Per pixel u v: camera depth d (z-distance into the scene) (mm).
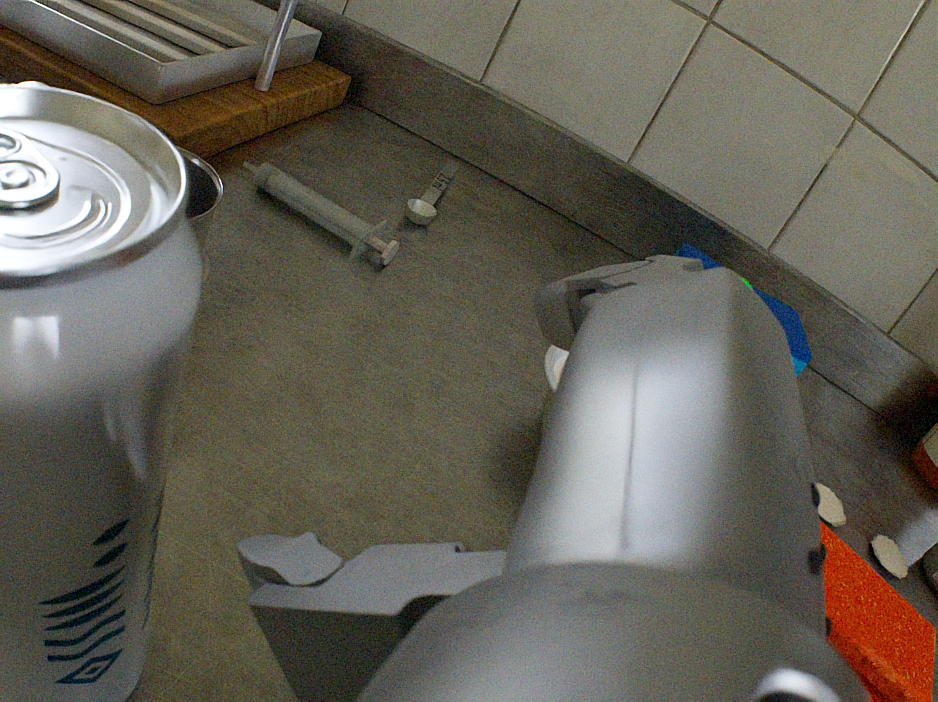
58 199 88
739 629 51
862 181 525
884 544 408
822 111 511
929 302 548
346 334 355
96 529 102
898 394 572
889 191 519
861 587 288
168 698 181
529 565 76
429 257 451
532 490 89
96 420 86
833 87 498
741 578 64
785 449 80
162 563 216
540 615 55
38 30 396
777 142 537
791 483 77
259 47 473
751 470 74
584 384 97
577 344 111
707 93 539
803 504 77
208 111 420
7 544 90
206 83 437
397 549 120
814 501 82
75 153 98
